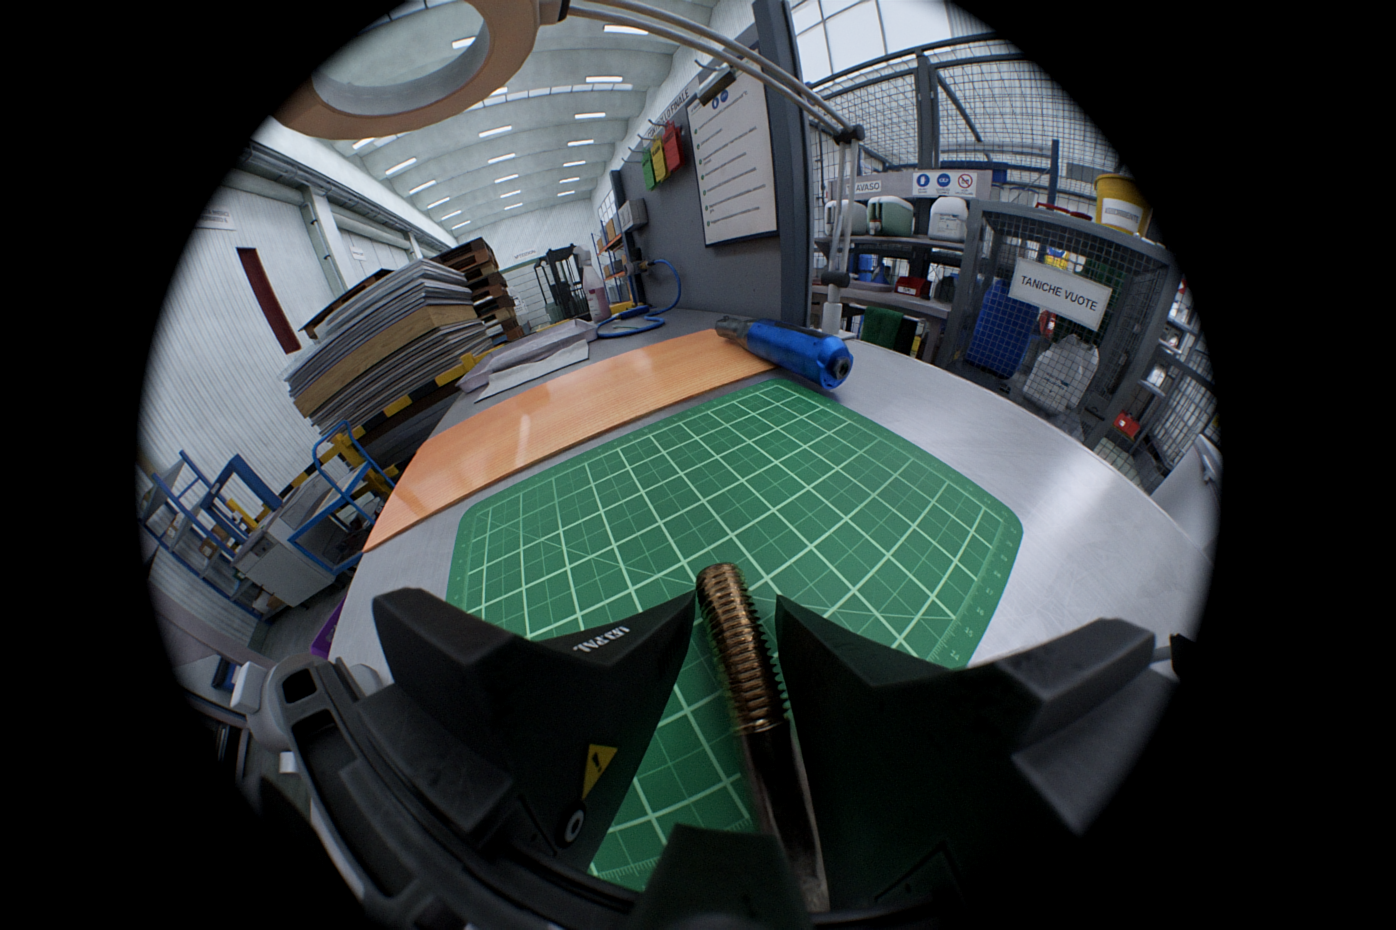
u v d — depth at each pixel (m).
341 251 2.055
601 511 0.136
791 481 0.130
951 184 0.506
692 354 0.312
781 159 0.202
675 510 0.128
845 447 0.142
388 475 1.380
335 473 2.332
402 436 1.423
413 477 0.217
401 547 0.142
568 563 0.114
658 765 0.053
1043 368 0.420
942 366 0.740
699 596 0.084
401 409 1.241
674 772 0.051
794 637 0.057
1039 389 0.458
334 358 0.877
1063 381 0.331
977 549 0.077
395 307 0.998
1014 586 0.061
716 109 0.210
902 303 0.816
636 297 0.879
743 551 0.106
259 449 1.032
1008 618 0.054
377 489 1.358
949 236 0.629
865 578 0.085
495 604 0.101
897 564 0.085
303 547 0.801
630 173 0.517
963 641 0.056
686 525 0.121
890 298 0.853
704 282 0.539
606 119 4.645
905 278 0.983
